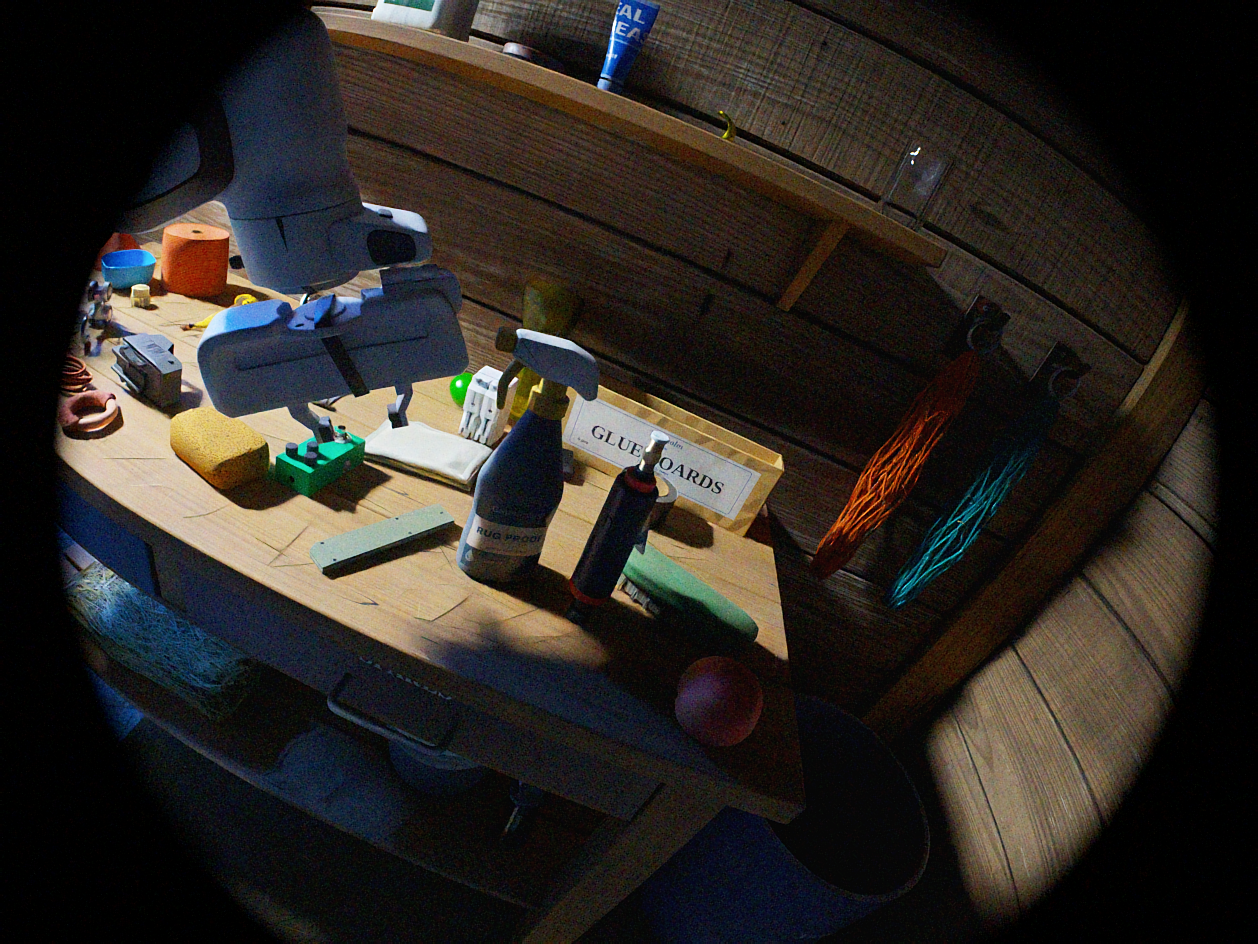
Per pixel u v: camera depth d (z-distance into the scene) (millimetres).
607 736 425
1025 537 877
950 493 880
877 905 715
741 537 798
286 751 805
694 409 886
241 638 505
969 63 593
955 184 670
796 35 619
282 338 344
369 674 489
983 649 995
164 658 768
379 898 862
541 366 413
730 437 796
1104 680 728
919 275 734
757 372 841
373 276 865
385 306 365
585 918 686
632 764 437
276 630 486
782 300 746
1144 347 709
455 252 827
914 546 937
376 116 742
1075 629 829
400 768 830
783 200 669
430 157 782
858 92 640
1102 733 687
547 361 412
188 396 562
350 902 834
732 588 675
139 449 463
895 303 758
